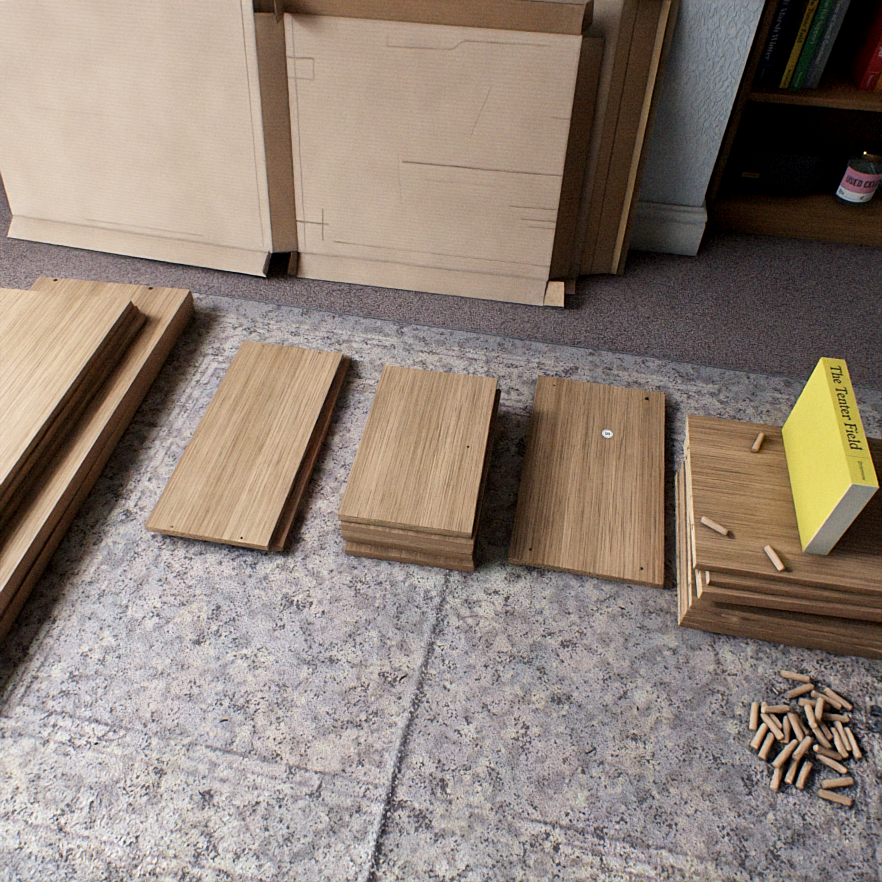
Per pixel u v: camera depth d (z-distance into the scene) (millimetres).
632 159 1545
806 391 1123
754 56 1511
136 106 1561
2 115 1652
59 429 1278
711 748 1009
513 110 1444
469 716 1035
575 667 1082
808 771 982
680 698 1054
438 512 1151
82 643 1101
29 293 1485
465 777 982
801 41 1509
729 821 950
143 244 1722
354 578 1176
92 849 923
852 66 1626
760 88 1583
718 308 1634
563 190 1517
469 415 1285
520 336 1568
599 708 1043
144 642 1102
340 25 1413
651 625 1127
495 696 1054
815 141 1722
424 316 1607
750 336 1574
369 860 914
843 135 1855
